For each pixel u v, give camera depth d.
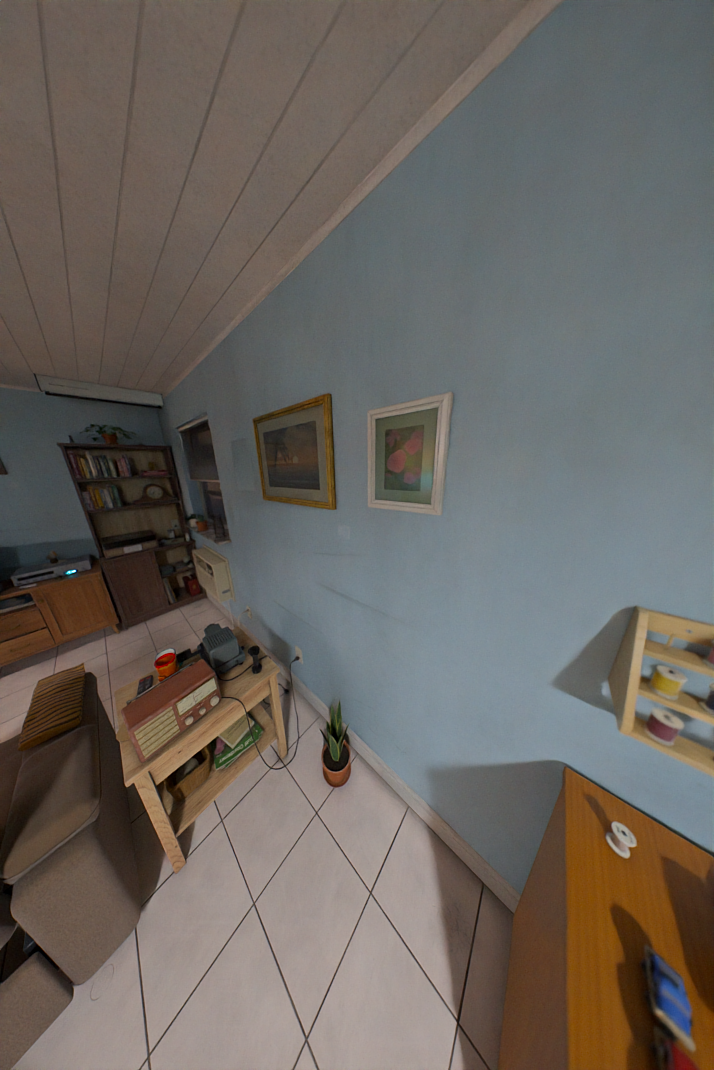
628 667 0.427
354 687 1.186
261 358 1.082
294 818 1.054
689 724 0.445
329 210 0.664
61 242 0.729
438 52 0.414
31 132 0.493
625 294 0.384
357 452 0.831
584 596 0.506
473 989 0.701
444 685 0.808
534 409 0.491
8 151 0.521
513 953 0.703
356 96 0.460
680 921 0.389
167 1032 0.661
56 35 0.385
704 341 0.348
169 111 0.471
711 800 0.449
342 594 1.077
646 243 0.361
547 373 0.466
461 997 0.692
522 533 0.555
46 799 0.682
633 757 0.512
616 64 0.344
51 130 0.493
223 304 1.028
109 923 0.707
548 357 0.460
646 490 0.416
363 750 1.241
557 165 0.400
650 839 0.472
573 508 0.485
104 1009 0.691
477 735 0.765
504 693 0.673
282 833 1.012
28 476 2.003
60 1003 0.649
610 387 0.417
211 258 0.802
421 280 0.576
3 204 0.622
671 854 0.454
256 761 1.263
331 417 0.867
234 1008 0.687
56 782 0.718
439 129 0.491
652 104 0.333
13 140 0.504
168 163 0.550
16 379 1.746
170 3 0.362
